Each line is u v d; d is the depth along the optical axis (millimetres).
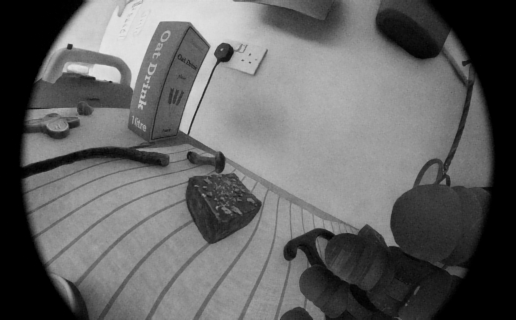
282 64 254
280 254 100
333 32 195
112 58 130
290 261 96
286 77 262
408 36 93
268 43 244
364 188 281
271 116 296
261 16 220
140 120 143
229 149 343
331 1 130
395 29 105
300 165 310
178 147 186
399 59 159
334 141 275
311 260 93
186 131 363
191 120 349
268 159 325
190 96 329
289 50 239
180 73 141
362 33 171
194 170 156
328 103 255
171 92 148
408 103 188
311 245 104
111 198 60
